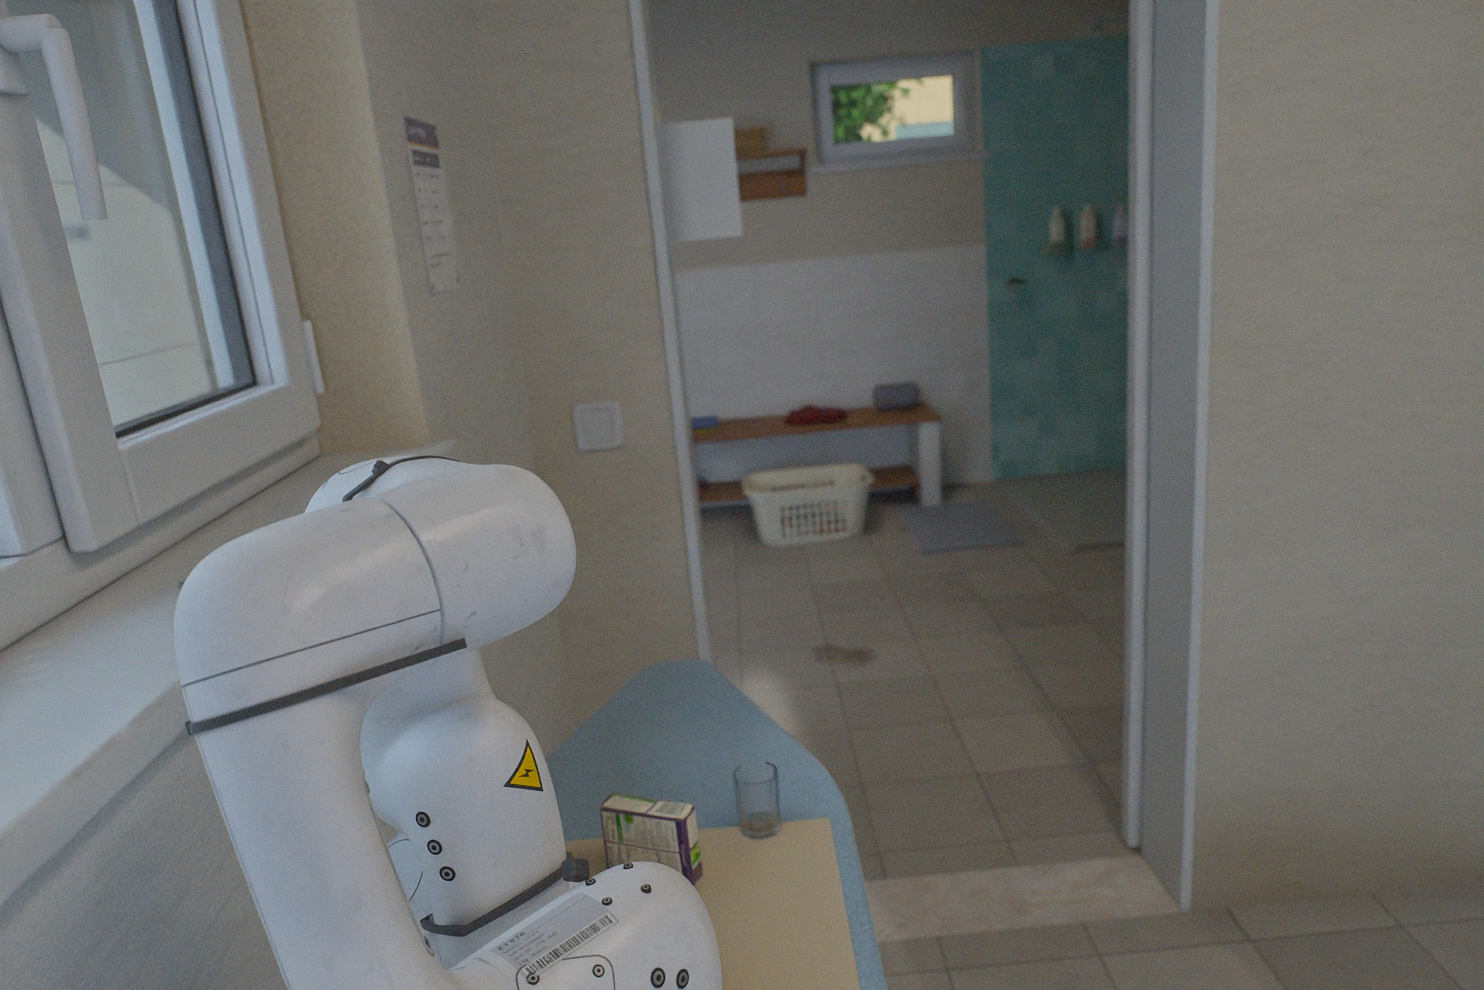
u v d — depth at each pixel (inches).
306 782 14.58
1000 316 203.49
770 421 202.05
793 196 196.12
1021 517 187.17
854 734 116.57
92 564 30.20
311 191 44.83
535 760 21.12
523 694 62.34
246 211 41.19
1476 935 78.02
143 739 21.78
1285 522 74.88
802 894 35.85
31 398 27.84
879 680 129.09
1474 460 73.99
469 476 18.25
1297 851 82.25
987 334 204.37
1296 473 73.92
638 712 50.36
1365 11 65.90
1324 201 68.96
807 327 203.21
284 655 14.76
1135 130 75.87
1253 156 68.09
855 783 106.70
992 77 191.80
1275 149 68.01
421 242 49.55
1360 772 80.49
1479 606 77.01
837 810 40.70
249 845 14.95
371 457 46.24
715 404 206.78
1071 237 199.80
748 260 199.82
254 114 41.77
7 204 26.70
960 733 114.62
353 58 43.47
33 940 19.64
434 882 20.28
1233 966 77.25
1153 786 86.96
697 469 210.23
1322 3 65.71
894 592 157.35
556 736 70.97
